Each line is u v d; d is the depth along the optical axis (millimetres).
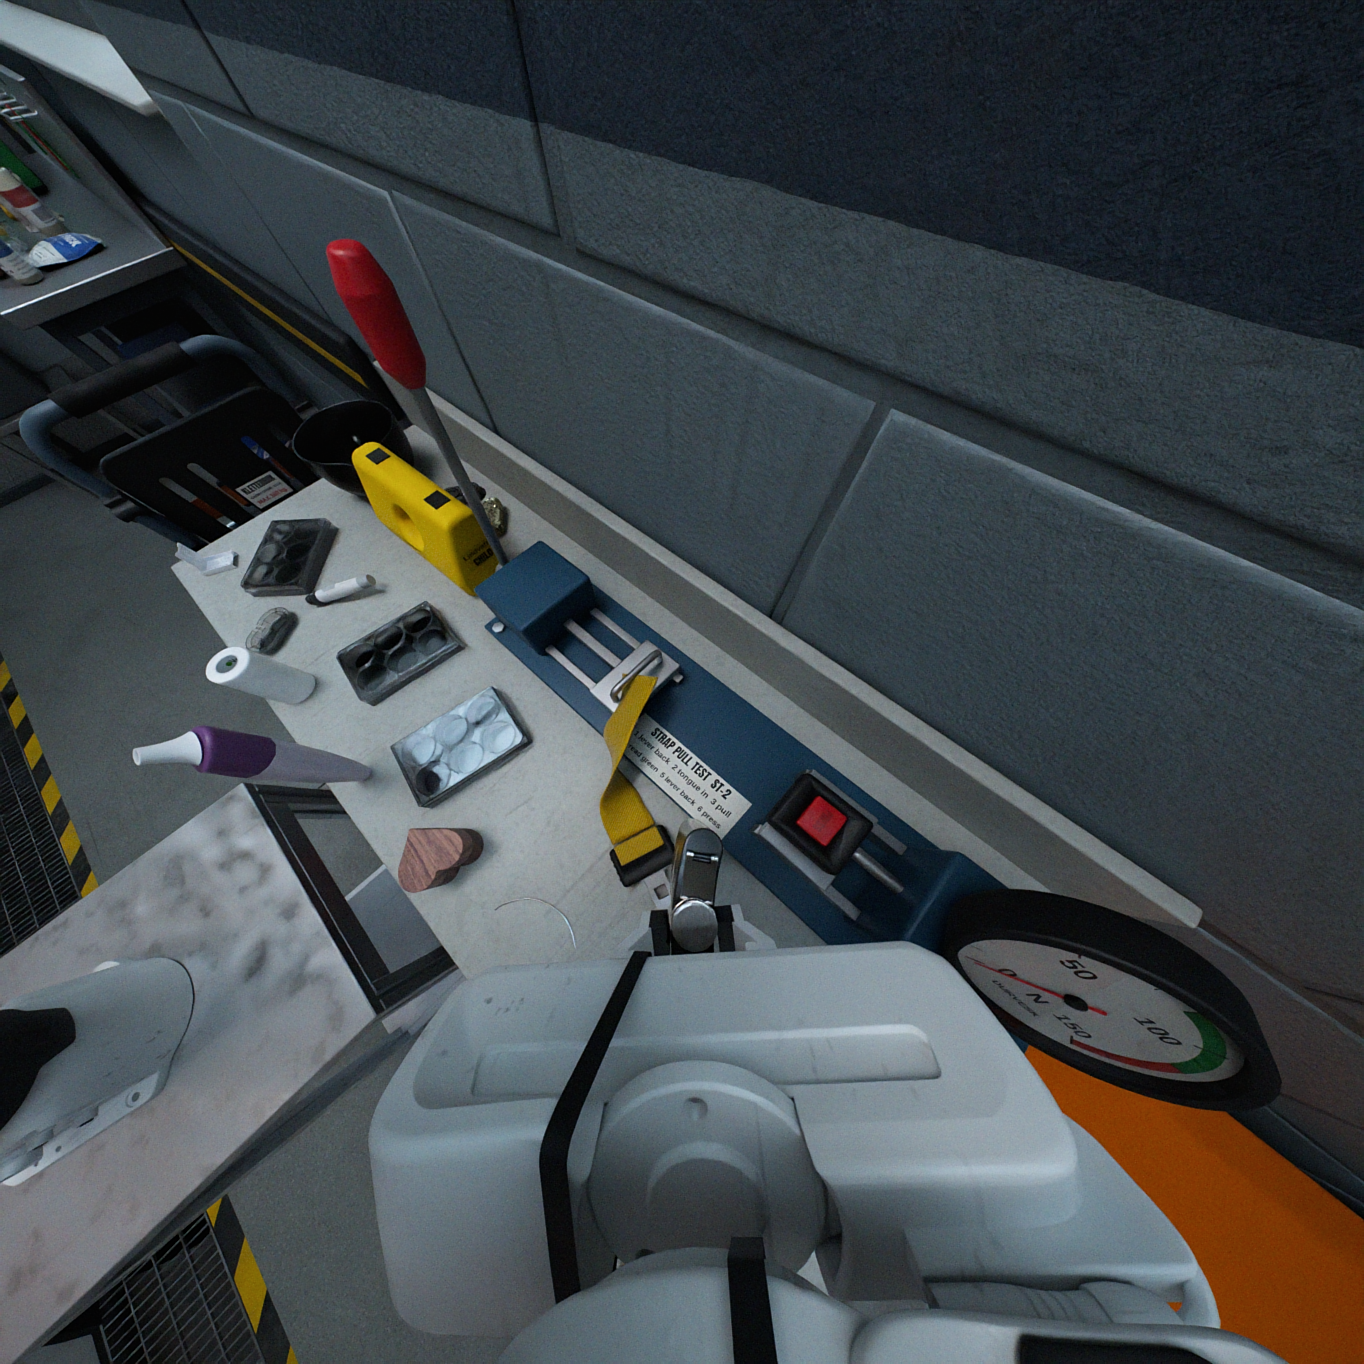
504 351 340
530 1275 88
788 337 180
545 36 158
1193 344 109
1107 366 122
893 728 315
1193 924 248
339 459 554
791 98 126
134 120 546
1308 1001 257
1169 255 102
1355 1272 333
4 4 777
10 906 1158
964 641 232
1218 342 106
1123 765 220
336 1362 787
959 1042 109
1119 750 215
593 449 357
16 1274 368
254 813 528
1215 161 90
